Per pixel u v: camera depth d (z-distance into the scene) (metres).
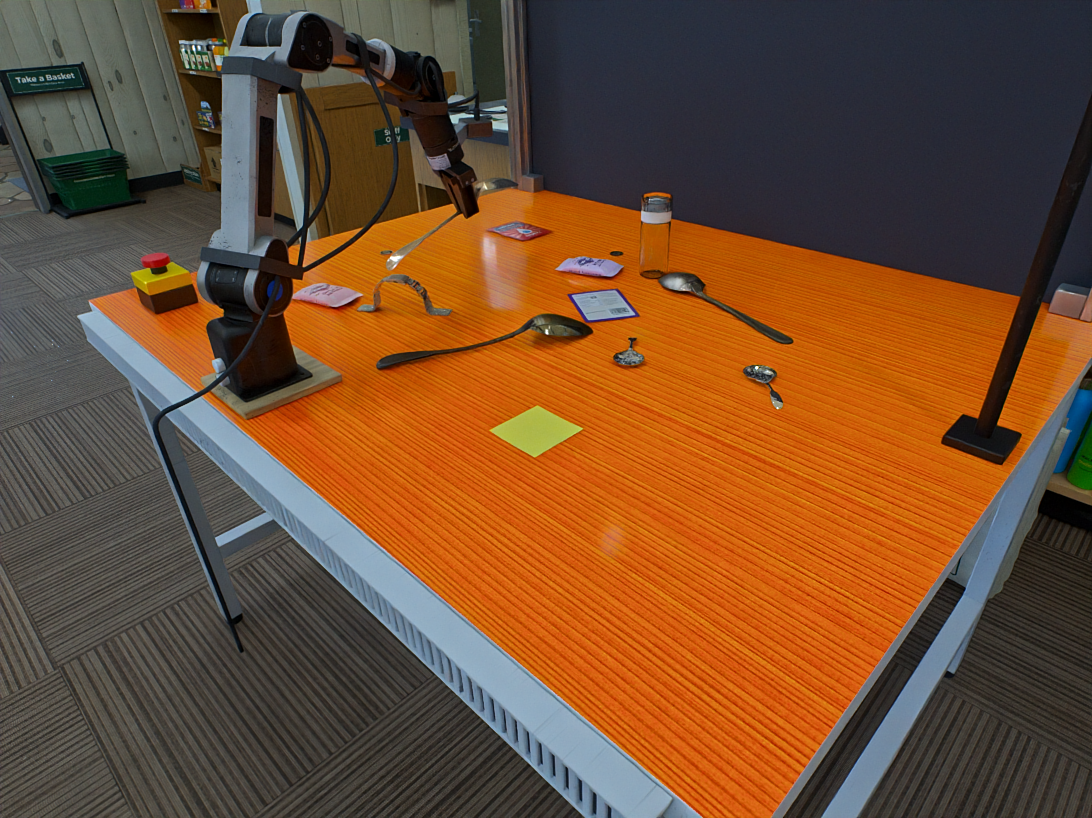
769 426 0.781
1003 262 1.071
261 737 1.315
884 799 1.186
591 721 0.474
